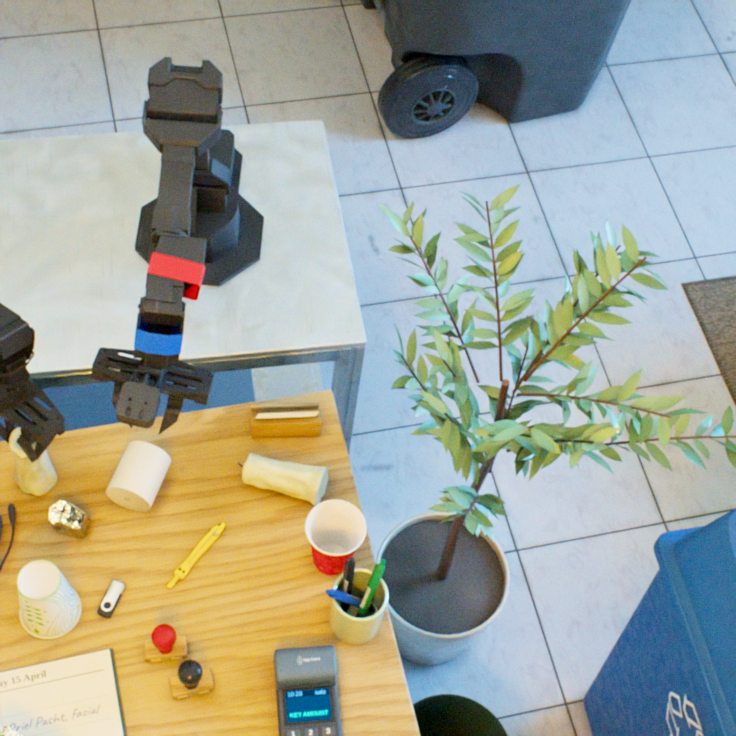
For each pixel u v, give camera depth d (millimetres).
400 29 2913
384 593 1586
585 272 1615
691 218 3069
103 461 1749
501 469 2649
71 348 1901
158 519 1709
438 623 2217
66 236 2013
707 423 1734
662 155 3175
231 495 1738
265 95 3168
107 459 1751
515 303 1654
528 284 2918
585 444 1531
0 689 1557
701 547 1730
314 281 2007
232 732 1563
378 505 2579
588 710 2344
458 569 2272
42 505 1706
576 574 2534
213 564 1681
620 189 3100
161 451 1701
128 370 1560
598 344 2843
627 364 2820
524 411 1838
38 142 2113
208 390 1562
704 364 2838
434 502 2594
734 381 2814
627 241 1566
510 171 3101
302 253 2035
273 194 2096
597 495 2635
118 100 3117
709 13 3476
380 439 2663
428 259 1717
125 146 2125
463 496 1661
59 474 1733
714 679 1703
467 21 2776
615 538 2585
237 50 3245
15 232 2009
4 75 3129
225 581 1669
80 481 1730
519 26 2840
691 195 3109
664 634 1884
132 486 1662
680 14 3464
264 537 1708
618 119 3228
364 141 3113
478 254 1614
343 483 1762
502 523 2581
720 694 1692
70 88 3125
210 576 1671
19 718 1540
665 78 3323
